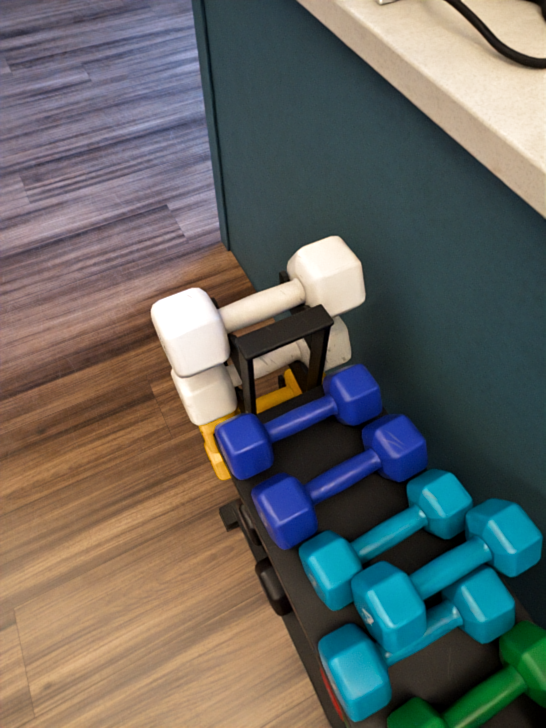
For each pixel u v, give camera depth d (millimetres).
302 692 830
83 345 1200
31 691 832
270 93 764
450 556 466
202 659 854
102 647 864
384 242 633
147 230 1409
